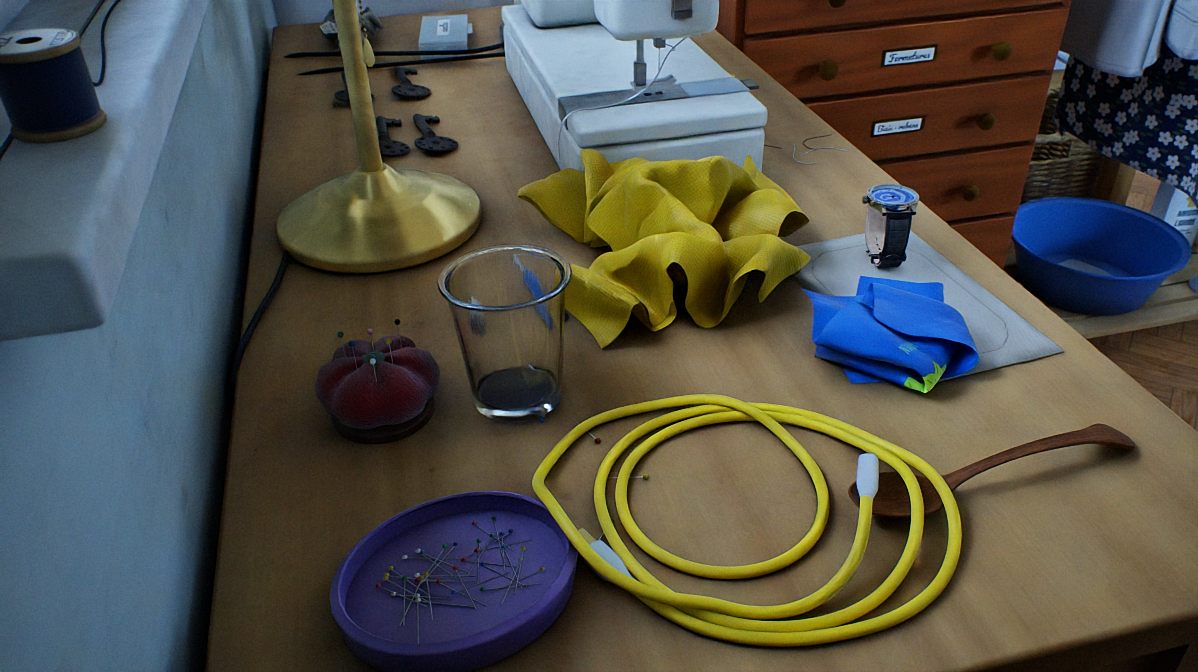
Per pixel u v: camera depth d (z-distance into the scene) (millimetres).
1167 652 565
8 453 317
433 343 698
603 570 485
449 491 569
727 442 601
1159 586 500
